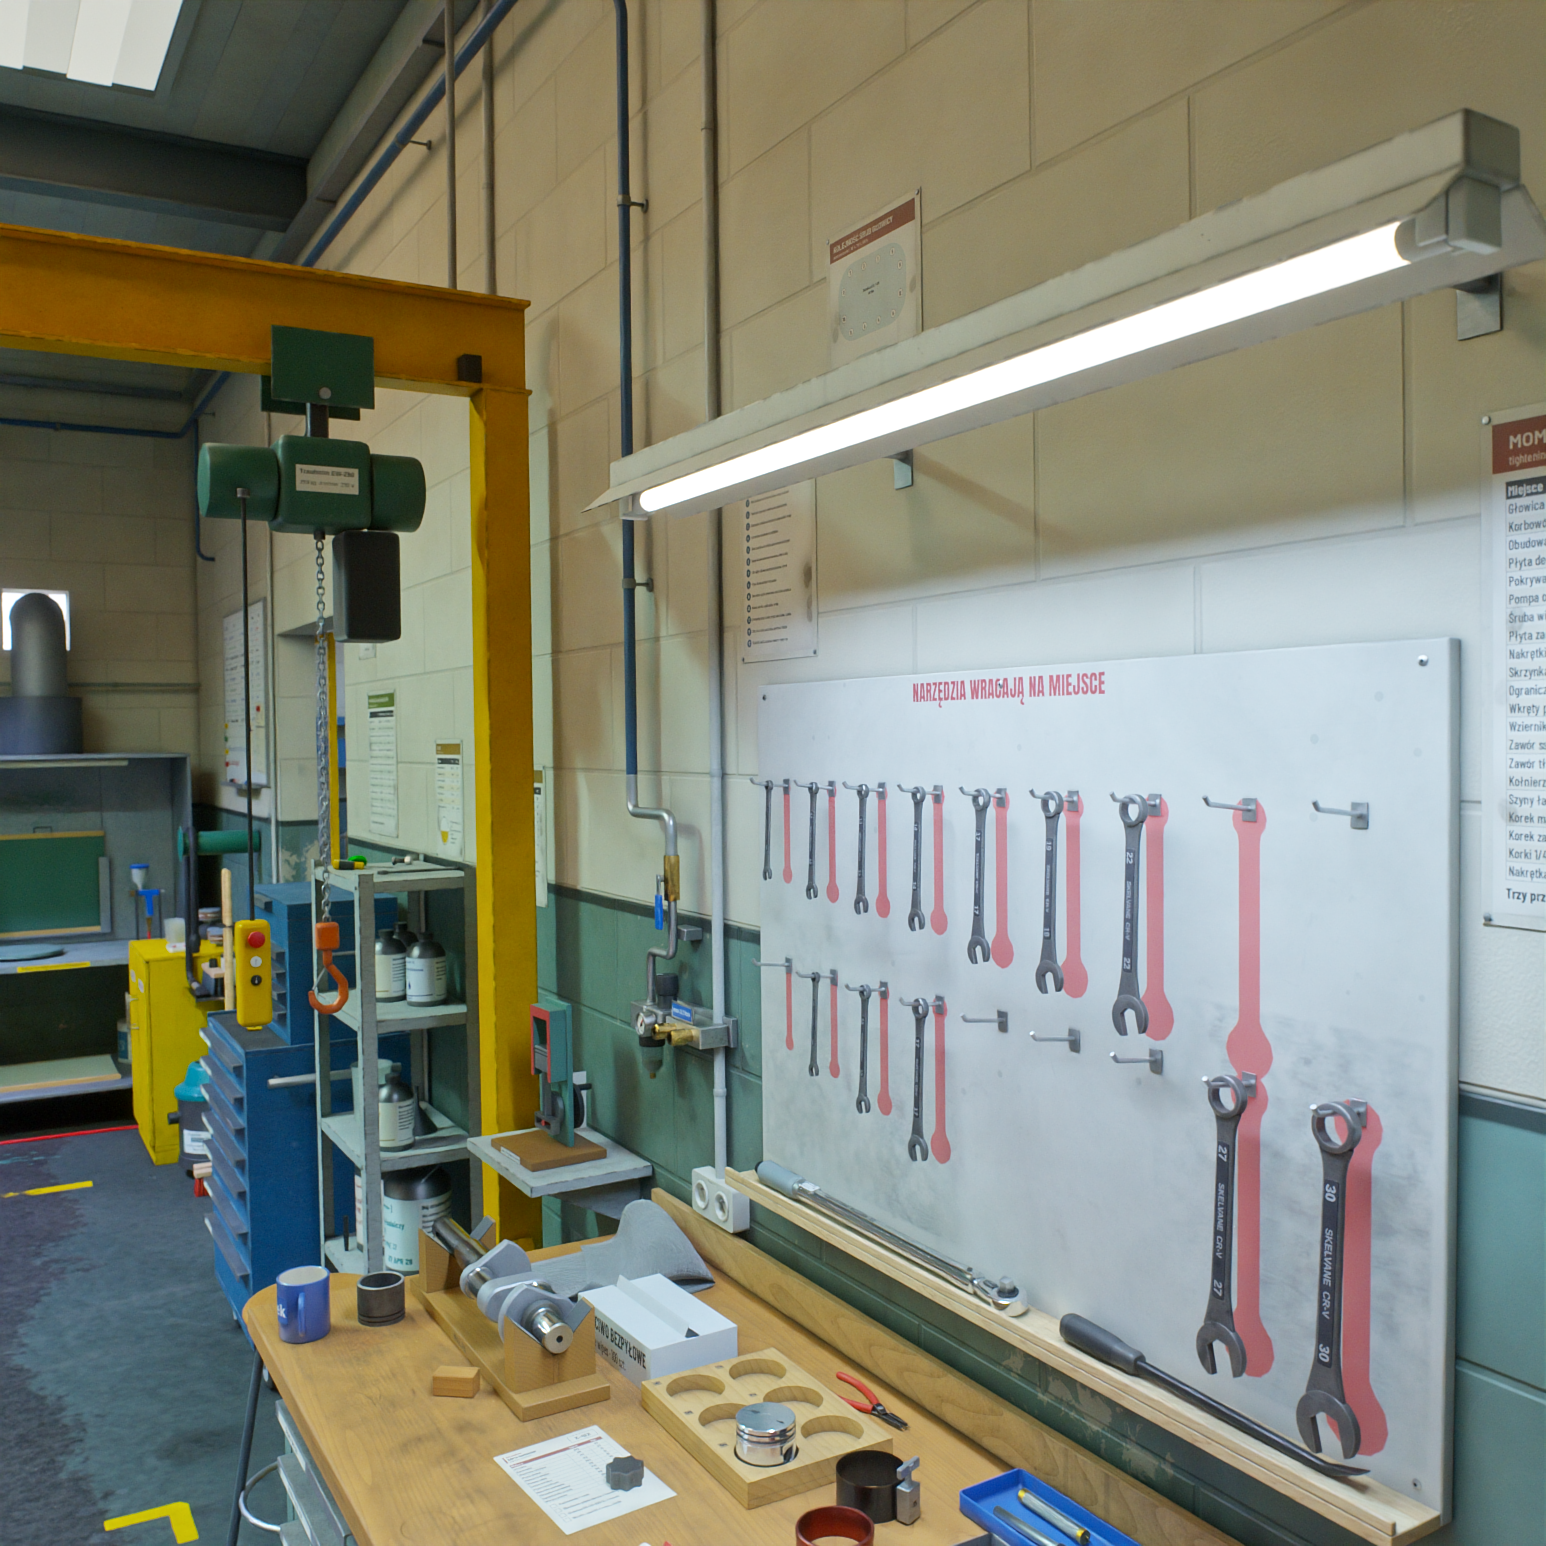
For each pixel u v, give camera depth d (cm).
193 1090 570.3
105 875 691.4
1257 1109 139.3
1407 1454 125.3
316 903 374.8
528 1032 295.1
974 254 177.1
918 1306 192.9
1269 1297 138.6
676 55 246.5
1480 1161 120.7
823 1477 168.4
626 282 255.7
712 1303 224.0
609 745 278.2
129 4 374.8
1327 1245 127.5
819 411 143.9
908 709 188.8
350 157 424.2
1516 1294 117.9
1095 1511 159.3
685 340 246.0
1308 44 132.9
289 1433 204.9
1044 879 160.5
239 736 624.5
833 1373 198.6
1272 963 137.5
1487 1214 120.2
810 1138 213.1
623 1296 209.9
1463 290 118.9
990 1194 176.1
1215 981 143.9
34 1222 521.3
